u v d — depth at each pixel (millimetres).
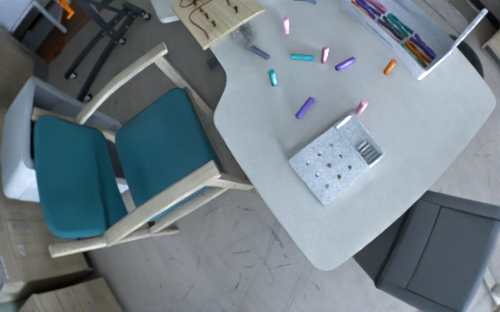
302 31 596
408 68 559
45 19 1563
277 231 1209
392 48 561
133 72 703
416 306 452
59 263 740
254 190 1266
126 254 1131
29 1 887
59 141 516
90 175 620
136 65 708
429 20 571
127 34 1590
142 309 1026
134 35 1581
